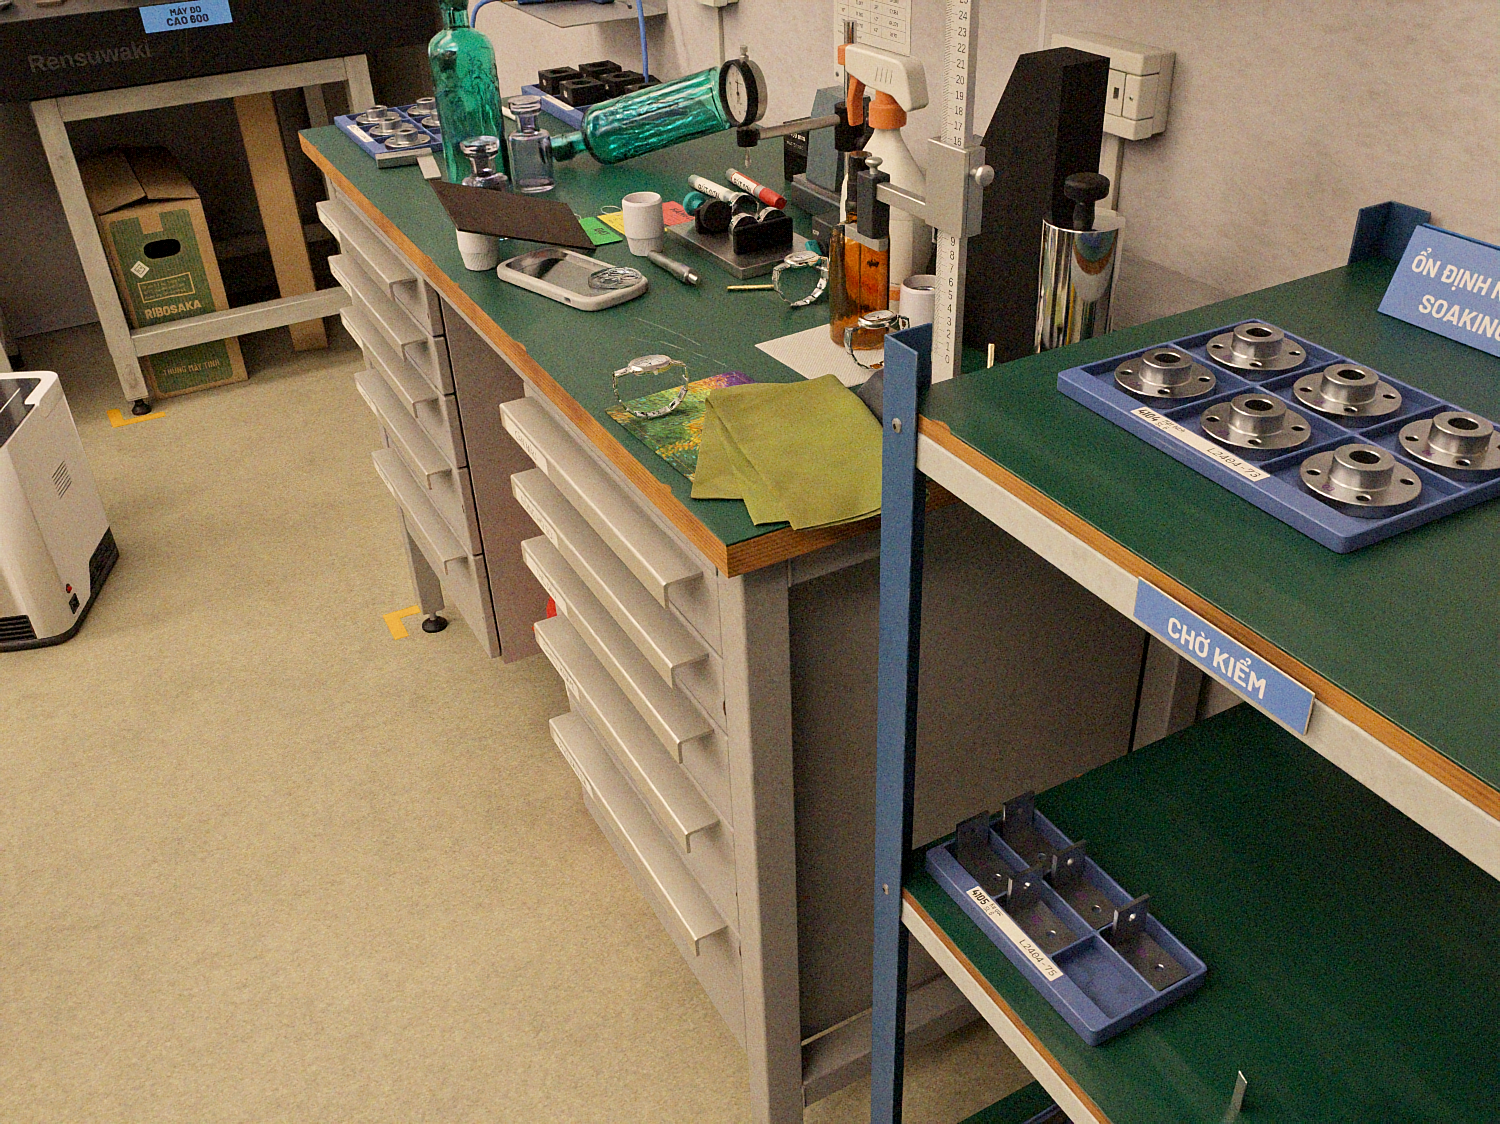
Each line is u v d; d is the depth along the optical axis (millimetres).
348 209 1808
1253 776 1119
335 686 2179
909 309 1126
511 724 2079
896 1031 1122
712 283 1306
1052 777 1322
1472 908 990
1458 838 538
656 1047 1565
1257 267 1125
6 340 3301
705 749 1132
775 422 1023
